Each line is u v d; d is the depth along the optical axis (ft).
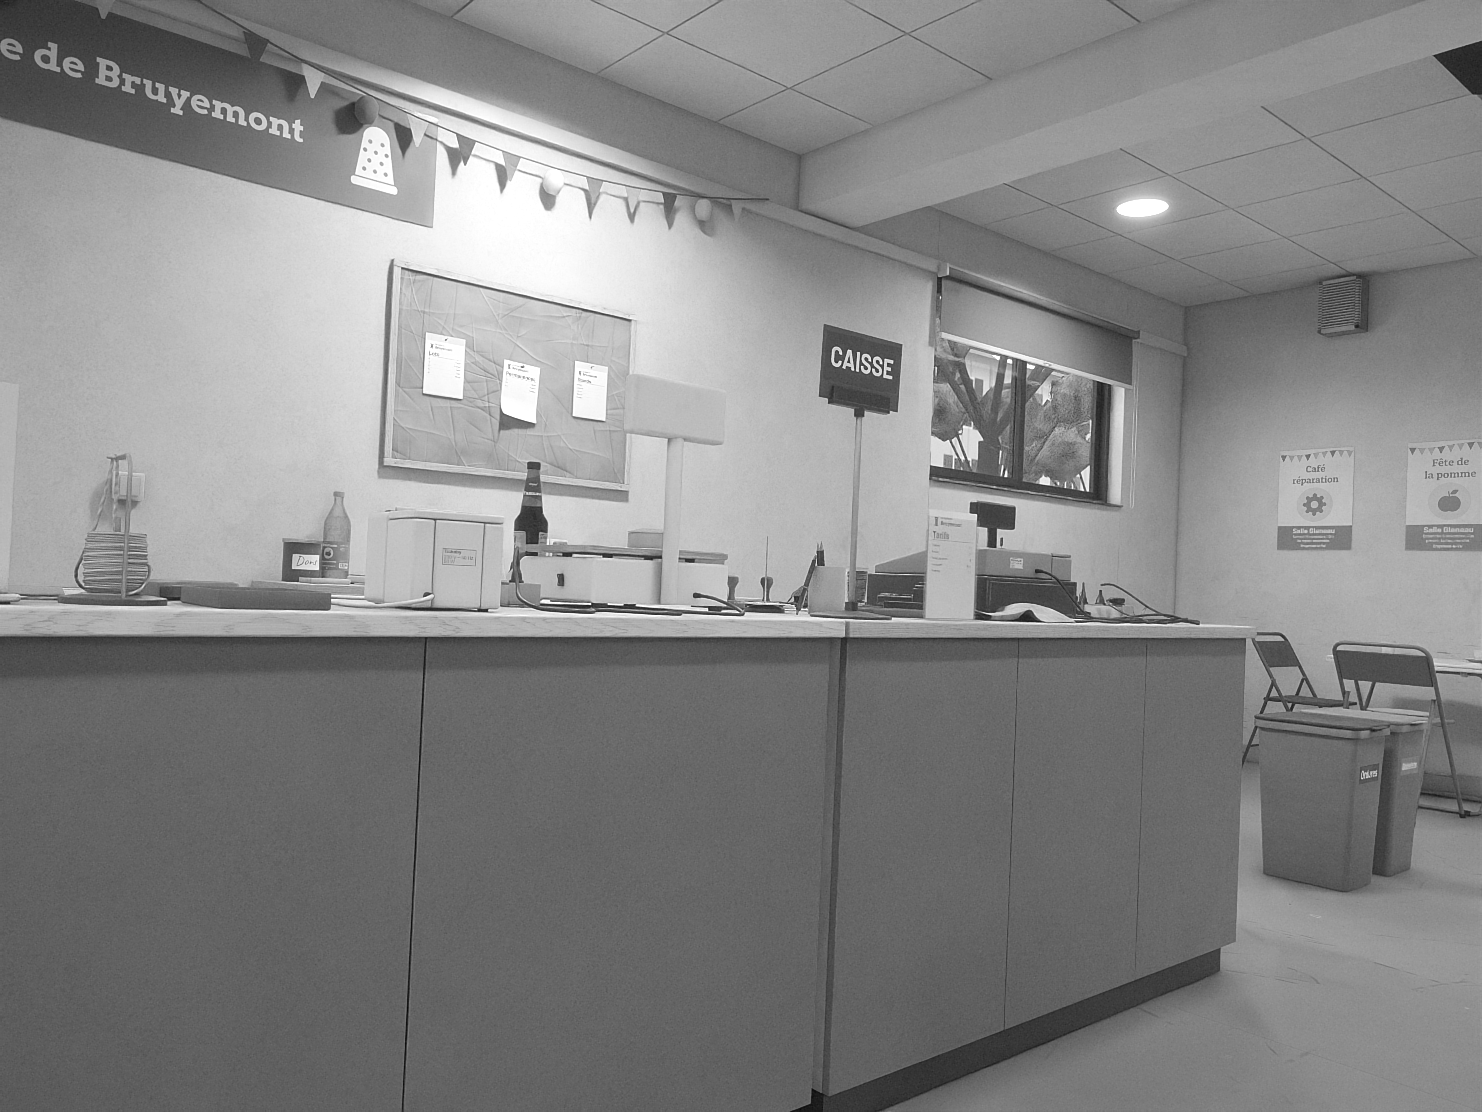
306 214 11.614
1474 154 15.180
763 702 5.846
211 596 4.204
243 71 11.177
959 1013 6.956
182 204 10.837
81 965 3.809
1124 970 8.226
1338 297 20.813
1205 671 8.976
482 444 12.914
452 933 4.706
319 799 4.332
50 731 3.740
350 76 11.843
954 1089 6.951
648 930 5.376
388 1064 4.529
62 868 3.768
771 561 15.961
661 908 5.426
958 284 18.459
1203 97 12.038
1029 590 8.470
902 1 11.878
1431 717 16.433
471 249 12.842
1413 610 20.014
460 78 12.726
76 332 10.265
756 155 15.676
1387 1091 7.195
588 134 13.857
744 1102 5.794
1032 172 14.380
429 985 4.641
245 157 11.199
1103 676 7.988
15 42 9.916
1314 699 19.861
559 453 13.590
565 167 13.647
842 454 16.884
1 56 9.849
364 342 12.034
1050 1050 7.613
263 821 4.196
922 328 18.059
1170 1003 8.603
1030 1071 7.262
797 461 16.271
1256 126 14.593
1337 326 20.832
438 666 4.649
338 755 4.379
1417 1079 7.400
